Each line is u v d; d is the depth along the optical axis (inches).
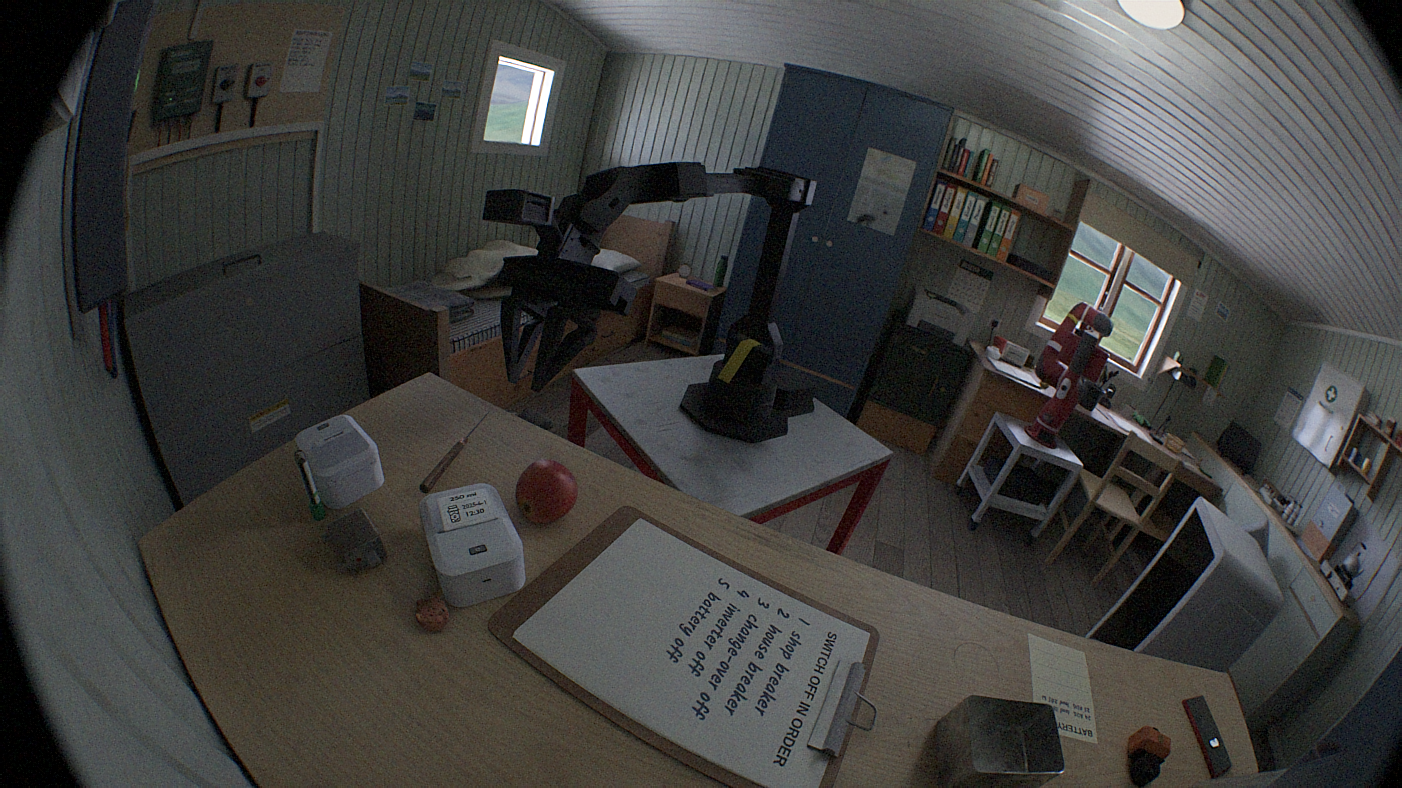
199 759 3.09
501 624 13.56
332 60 41.00
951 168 87.24
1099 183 81.36
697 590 17.28
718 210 118.47
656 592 16.70
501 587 14.42
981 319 107.29
